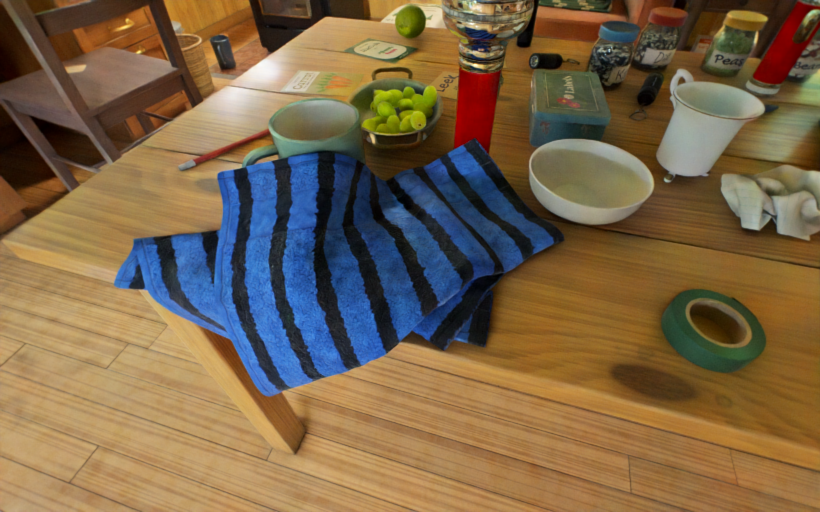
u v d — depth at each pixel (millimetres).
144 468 913
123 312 1214
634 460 927
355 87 622
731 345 285
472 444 950
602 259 370
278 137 339
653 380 287
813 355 302
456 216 388
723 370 289
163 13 1263
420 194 413
